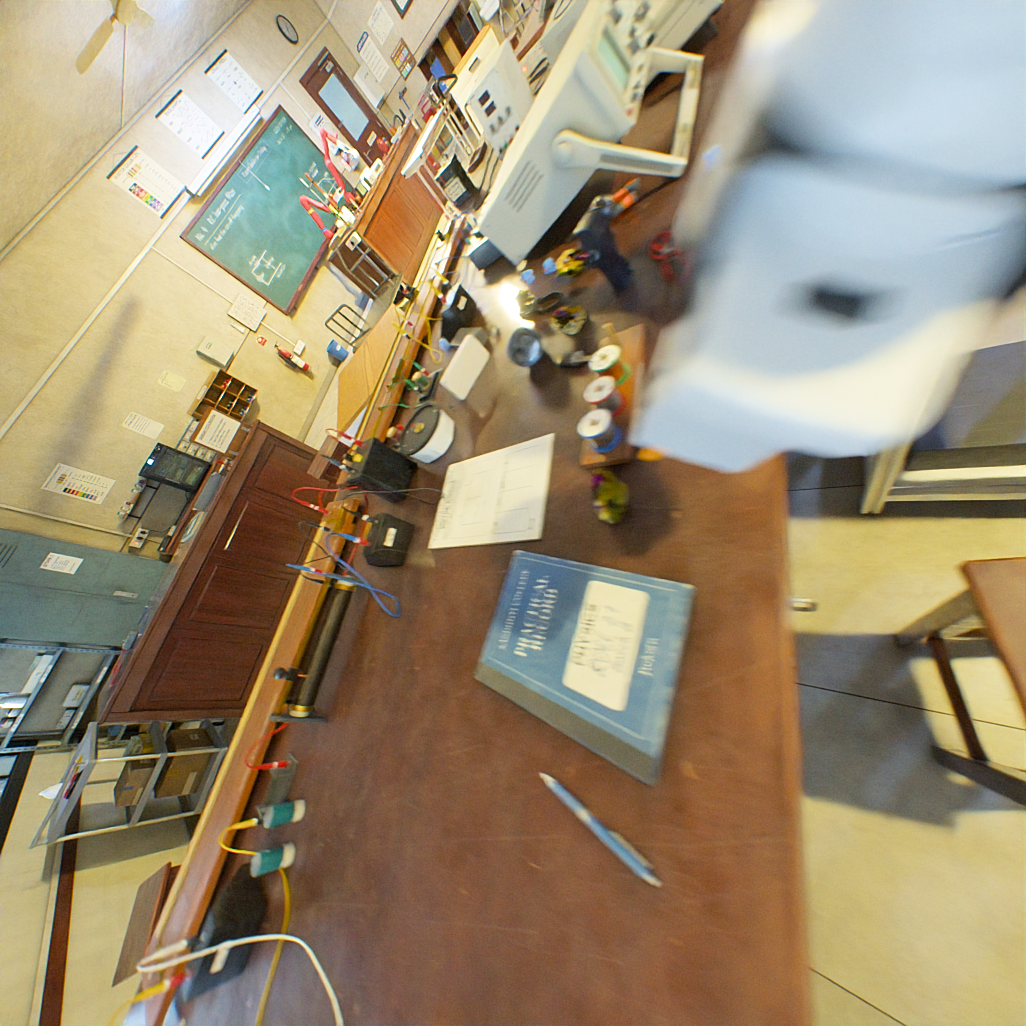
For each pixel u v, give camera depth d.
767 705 0.322
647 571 0.438
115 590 3.527
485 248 1.075
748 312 0.096
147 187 4.171
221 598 2.754
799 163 0.079
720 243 0.101
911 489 0.861
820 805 0.851
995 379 0.763
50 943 1.743
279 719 0.695
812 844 0.836
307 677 0.740
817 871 0.817
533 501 0.603
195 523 2.731
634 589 0.426
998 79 0.063
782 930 0.269
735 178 0.096
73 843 2.331
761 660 0.337
